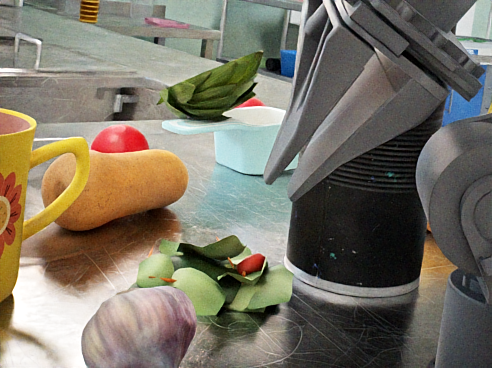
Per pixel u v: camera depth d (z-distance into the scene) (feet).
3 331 1.401
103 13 12.249
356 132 1.182
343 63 1.141
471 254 1.195
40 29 5.941
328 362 1.450
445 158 1.221
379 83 1.229
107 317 1.201
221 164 2.741
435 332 1.639
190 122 2.582
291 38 14.949
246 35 14.496
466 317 1.247
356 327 1.611
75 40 5.576
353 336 1.569
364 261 1.762
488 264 1.155
